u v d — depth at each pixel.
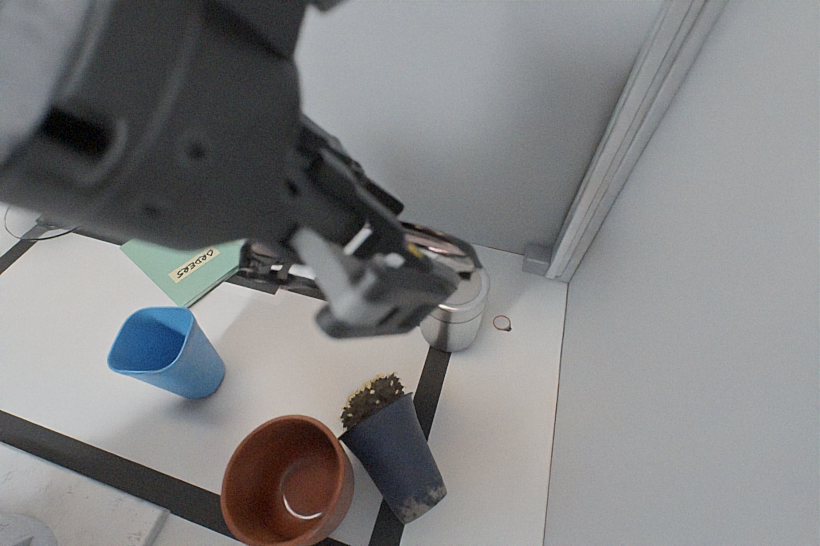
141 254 0.507
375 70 0.370
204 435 0.387
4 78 0.066
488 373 0.422
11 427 0.393
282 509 0.344
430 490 0.317
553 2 0.286
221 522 0.345
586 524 0.255
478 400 0.405
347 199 0.139
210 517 0.347
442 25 0.321
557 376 0.419
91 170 0.079
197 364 0.360
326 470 0.362
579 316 0.398
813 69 0.149
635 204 0.313
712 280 0.181
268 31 0.098
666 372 0.202
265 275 0.230
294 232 0.120
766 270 0.148
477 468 0.368
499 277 0.495
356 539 0.337
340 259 0.118
